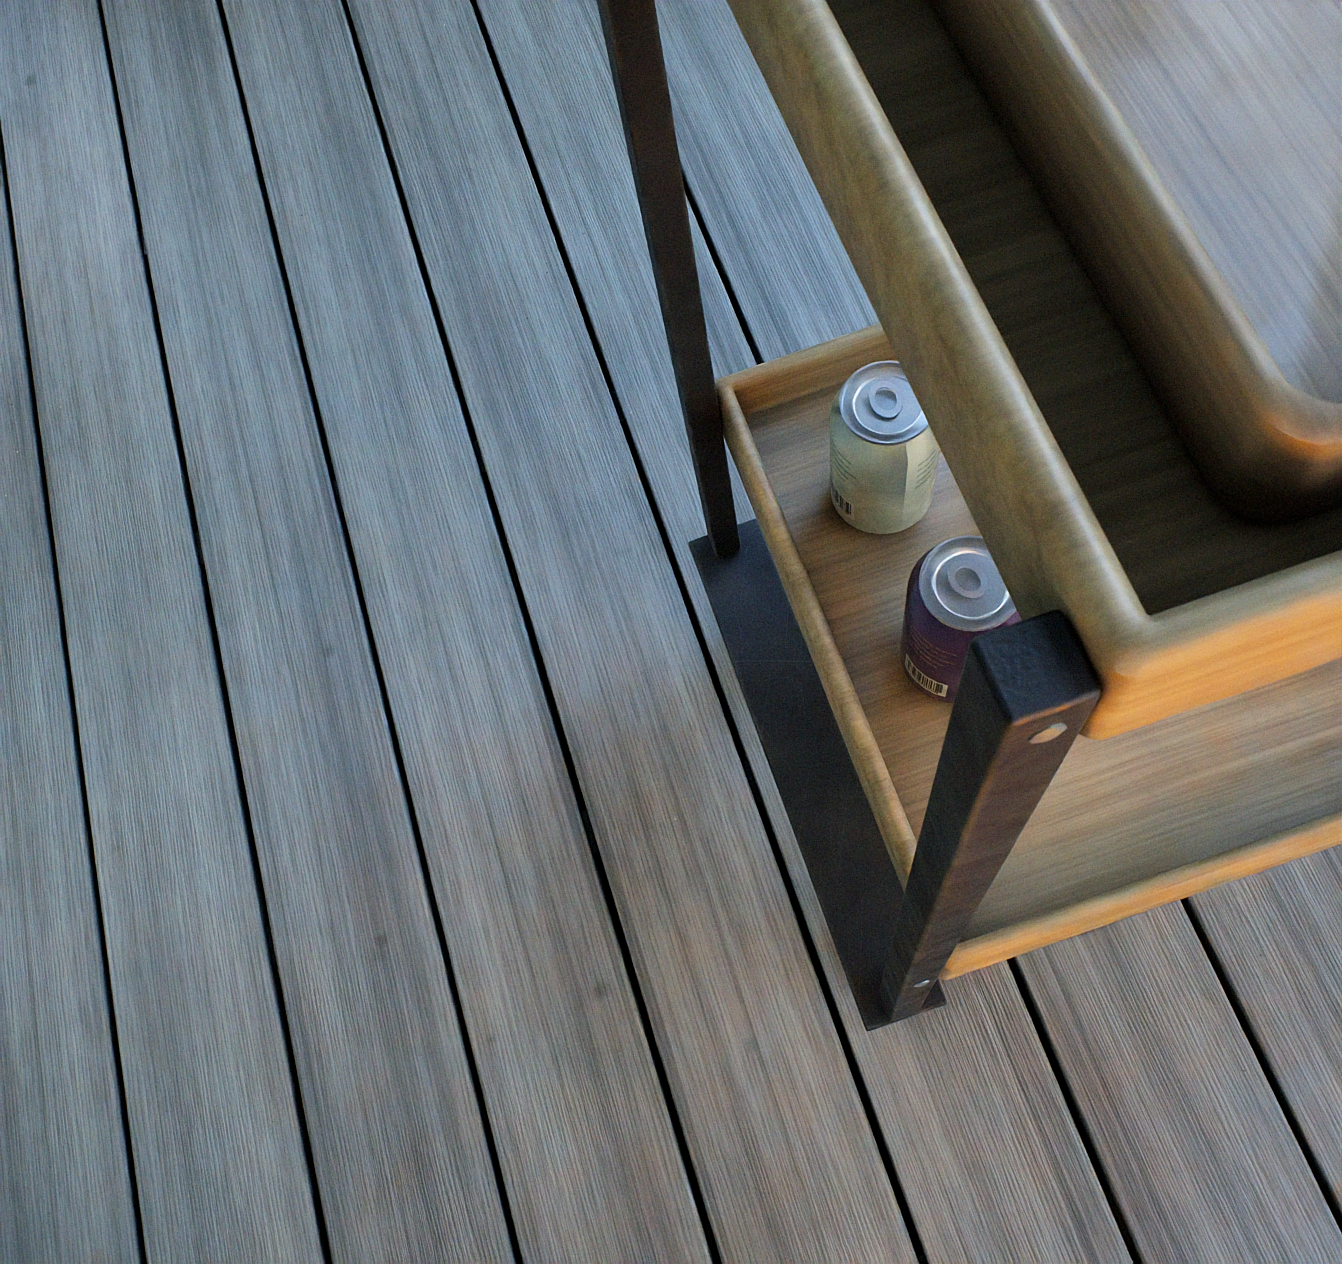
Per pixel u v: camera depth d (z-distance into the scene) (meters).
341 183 1.415
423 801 1.127
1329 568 0.264
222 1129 1.043
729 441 0.855
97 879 1.142
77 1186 1.041
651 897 1.068
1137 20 0.360
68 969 1.112
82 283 1.409
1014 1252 0.934
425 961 1.073
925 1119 0.976
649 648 1.154
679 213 0.660
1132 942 1.004
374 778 1.141
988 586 0.682
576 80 1.426
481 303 1.326
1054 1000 0.996
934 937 0.545
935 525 0.820
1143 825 0.732
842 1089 0.992
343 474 1.269
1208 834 0.725
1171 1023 0.978
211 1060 1.065
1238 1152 0.939
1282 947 0.988
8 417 1.352
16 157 1.497
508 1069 1.031
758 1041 1.013
